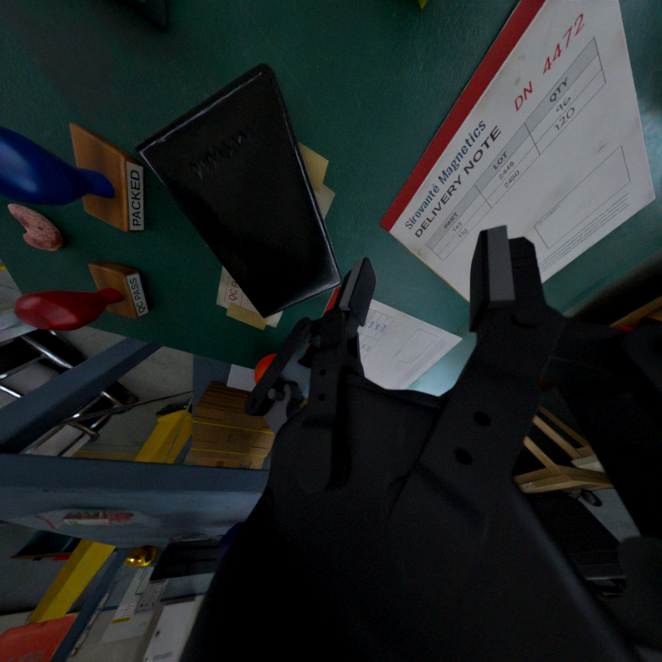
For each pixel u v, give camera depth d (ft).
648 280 3.403
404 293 0.586
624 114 0.355
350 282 0.273
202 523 1.083
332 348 0.202
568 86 0.327
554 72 0.316
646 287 3.504
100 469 0.555
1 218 0.397
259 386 0.262
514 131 0.360
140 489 0.562
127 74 0.292
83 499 0.556
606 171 0.411
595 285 0.616
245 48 0.285
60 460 0.533
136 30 0.269
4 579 5.647
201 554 1.514
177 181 0.349
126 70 0.290
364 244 0.482
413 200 0.422
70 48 0.275
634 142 0.382
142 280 0.501
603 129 0.366
